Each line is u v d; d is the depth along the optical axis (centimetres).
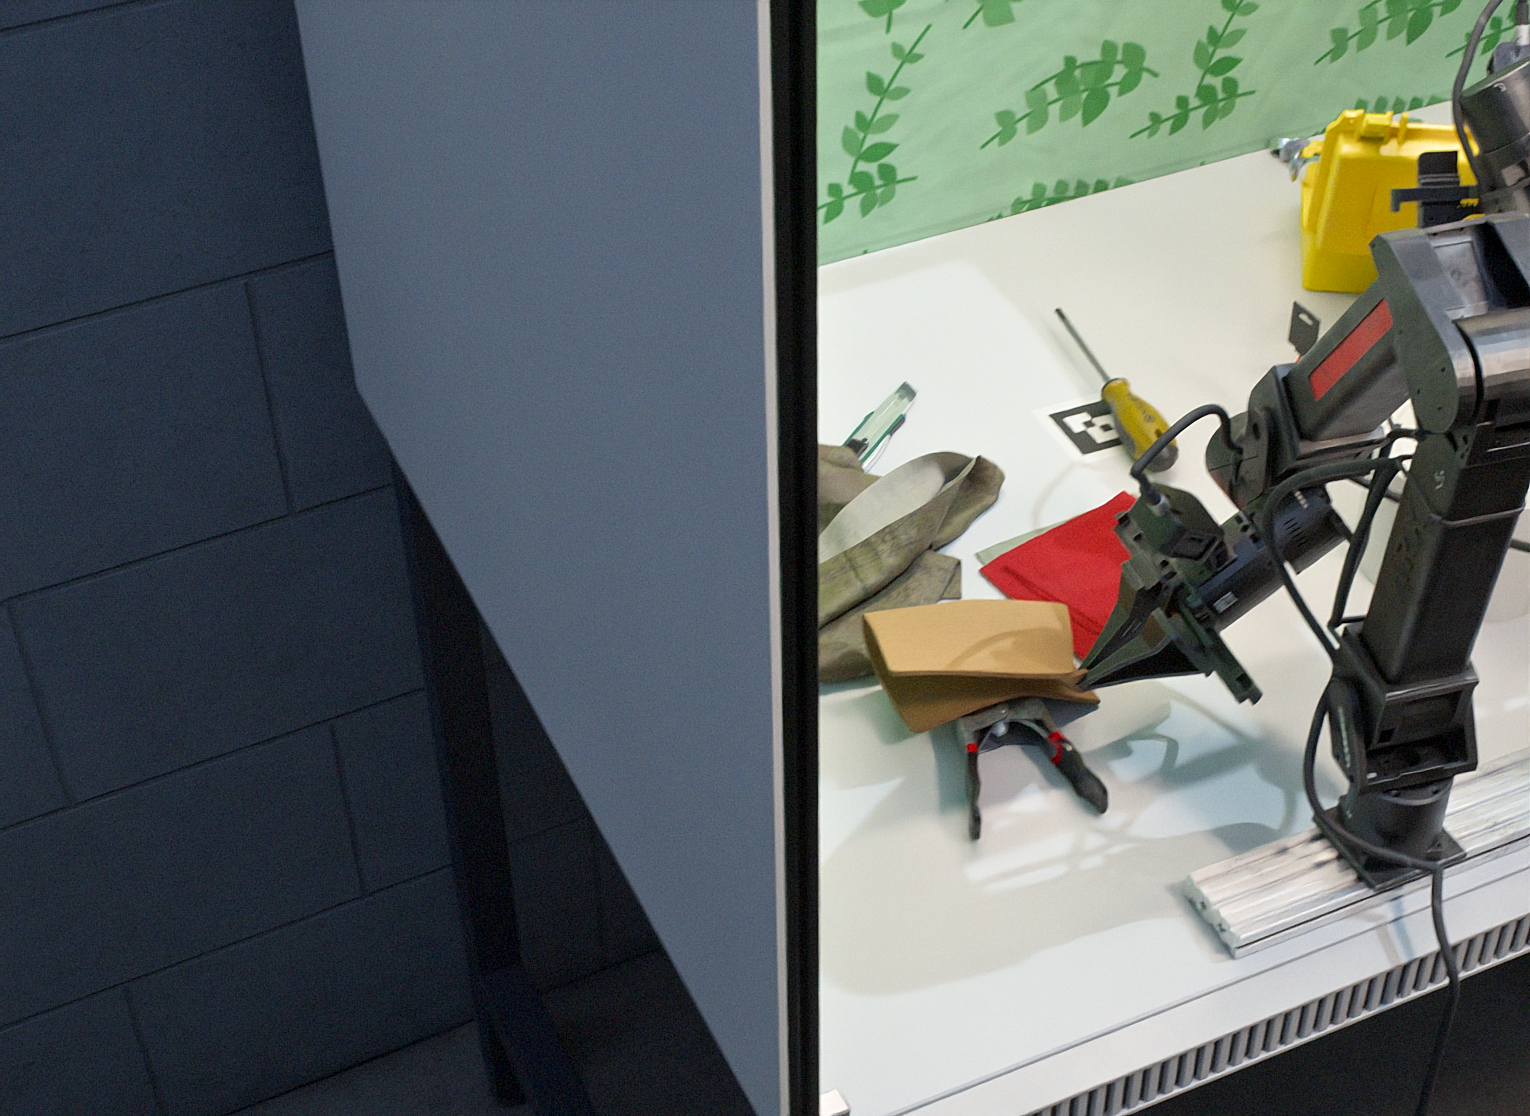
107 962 225.1
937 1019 139.3
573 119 111.5
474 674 207.1
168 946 227.6
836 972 142.2
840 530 171.1
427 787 231.0
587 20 105.1
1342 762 141.7
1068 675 152.9
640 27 98.5
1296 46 211.6
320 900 233.5
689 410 107.5
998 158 204.6
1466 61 155.4
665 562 118.7
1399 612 133.8
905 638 153.4
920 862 149.0
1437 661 135.9
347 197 170.6
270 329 191.7
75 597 198.4
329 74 163.8
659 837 137.0
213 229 183.9
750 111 89.3
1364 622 138.7
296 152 183.2
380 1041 250.3
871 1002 140.3
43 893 216.3
